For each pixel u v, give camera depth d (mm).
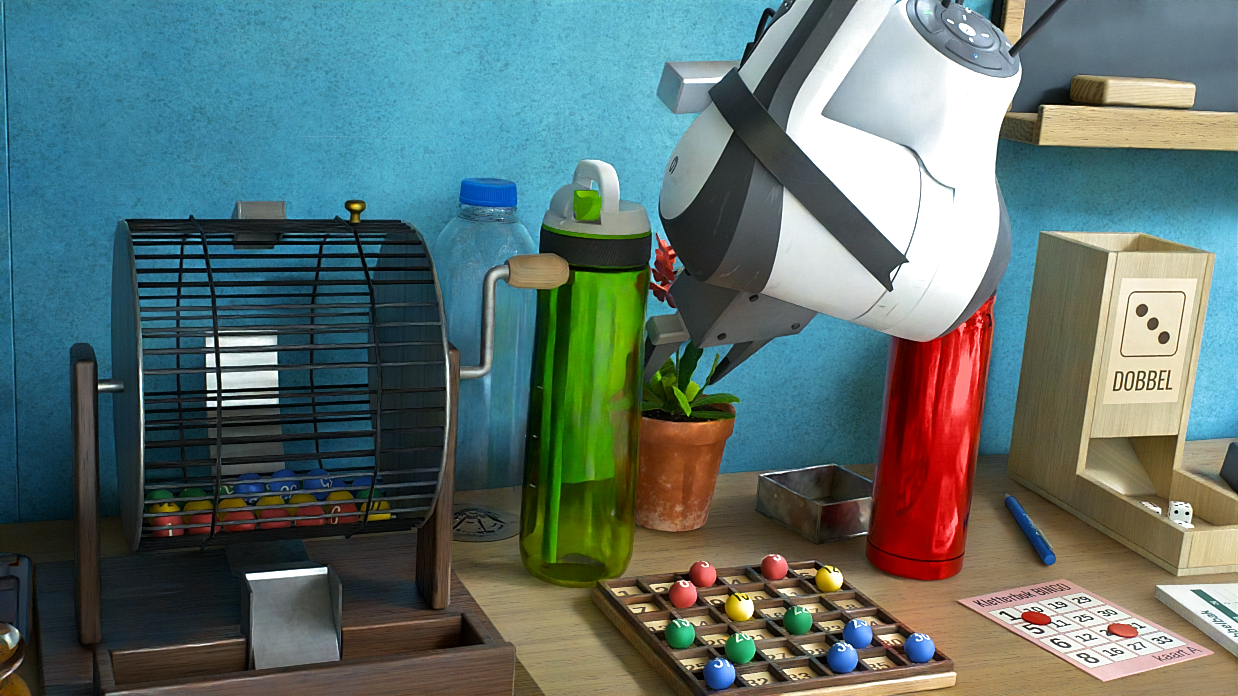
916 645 857
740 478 1202
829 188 715
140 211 1002
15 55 949
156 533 799
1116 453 1232
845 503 1073
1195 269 1152
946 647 913
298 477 759
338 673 721
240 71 1004
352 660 727
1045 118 1165
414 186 1070
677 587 911
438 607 879
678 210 738
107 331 1013
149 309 725
